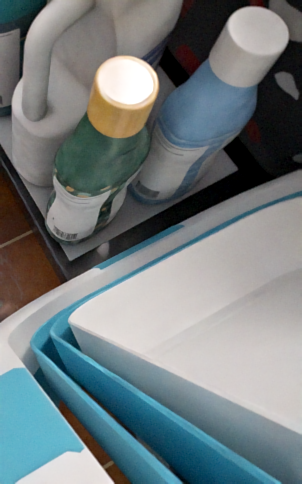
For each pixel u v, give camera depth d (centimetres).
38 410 20.5
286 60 48.0
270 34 35.5
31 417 20.2
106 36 38.8
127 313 45.1
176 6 41.0
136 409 22.8
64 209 48.2
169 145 45.4
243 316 41.9
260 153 58.4
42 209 57.4
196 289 46.5
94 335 33.1
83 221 49.5
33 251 86.3
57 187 44.3
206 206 58.5
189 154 46.0
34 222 57.2
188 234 52.8
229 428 18.4
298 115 49.8
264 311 40.9
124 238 56.8
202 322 45.0
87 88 45.7
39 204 57.6
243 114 42.8
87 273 51.7
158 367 23.1
